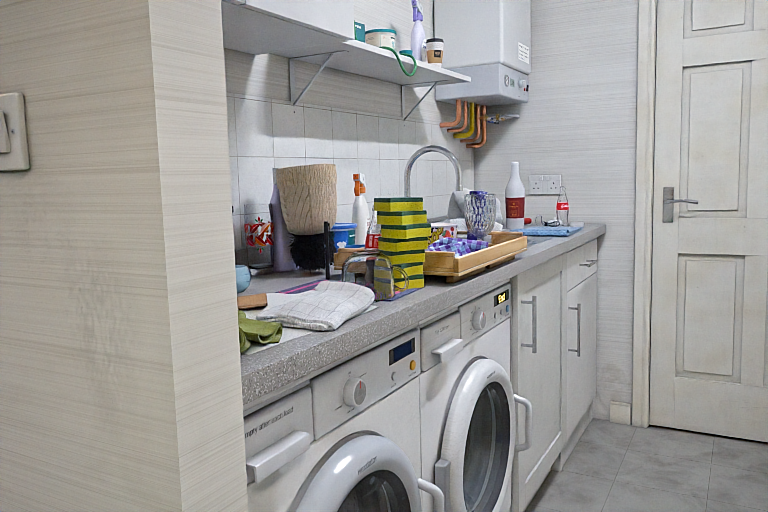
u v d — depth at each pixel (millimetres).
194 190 676
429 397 1390
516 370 1873
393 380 1230
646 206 2759
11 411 810
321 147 1997
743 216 2613
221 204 711
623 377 2902
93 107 672
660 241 2763
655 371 2832
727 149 2608
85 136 683
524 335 1915
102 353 710
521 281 1873
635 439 2739
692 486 2322
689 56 2632
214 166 700
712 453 2585
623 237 2835
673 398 2808
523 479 1951
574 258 2473
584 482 2374
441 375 1443
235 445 743
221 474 724
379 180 2321
